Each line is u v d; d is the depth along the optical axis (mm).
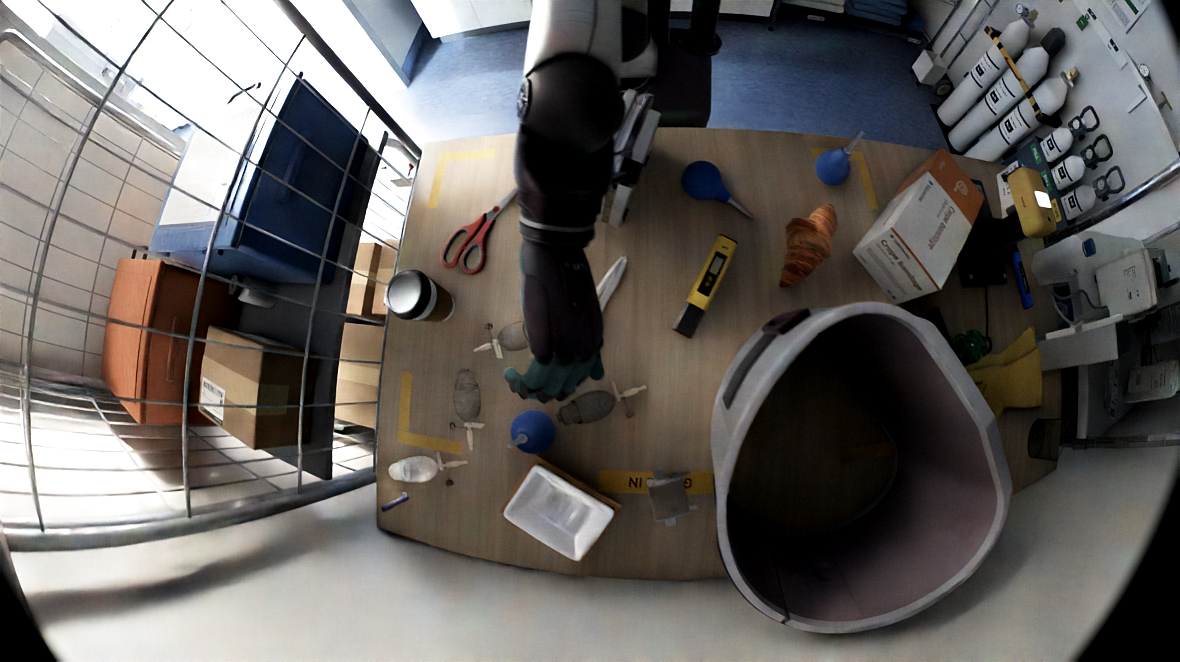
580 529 380
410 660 186
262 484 456
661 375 446
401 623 238
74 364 330
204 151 434
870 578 210
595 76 219
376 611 246
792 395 406
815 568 261
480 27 1816
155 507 221
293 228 457
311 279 508
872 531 279
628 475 413
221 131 436
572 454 433
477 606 299
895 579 186
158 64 1581
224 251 370
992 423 140
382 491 450
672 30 653
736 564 221
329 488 433
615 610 307
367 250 1146
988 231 343
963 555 139
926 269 321
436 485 444
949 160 350
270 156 402
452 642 226
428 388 489
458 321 512
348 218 583
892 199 448
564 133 229
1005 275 347
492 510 423
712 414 417
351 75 494
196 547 206
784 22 1647
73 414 250
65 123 98
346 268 533
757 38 1630
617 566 375
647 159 538
